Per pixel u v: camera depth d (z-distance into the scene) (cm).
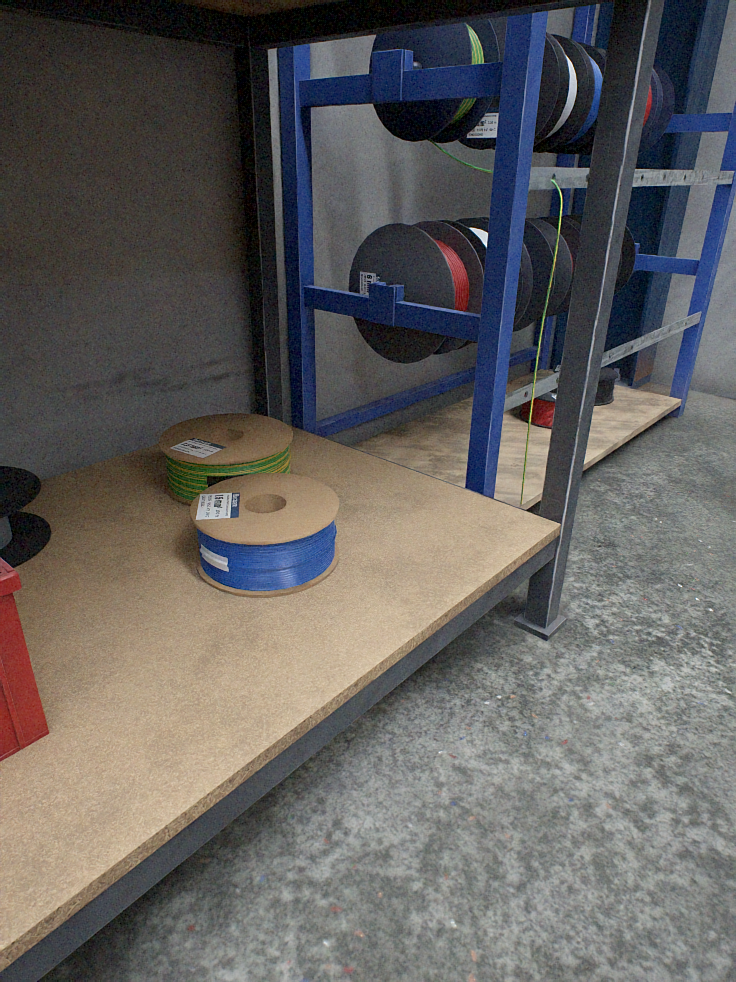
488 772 80.1
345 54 127.7
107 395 112.1
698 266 179.6
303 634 71.8
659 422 192.4
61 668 66.4
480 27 107.0
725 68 187.8
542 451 156.2
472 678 94.8
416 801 76.3
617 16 70.5
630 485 153.7
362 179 140.9
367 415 160.1
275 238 120.8
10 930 43.7
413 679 94.4
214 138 112.6
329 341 148.2
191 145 109.9
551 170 101.9
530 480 141.6
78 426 109.9
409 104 110.8
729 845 72.0
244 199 117.5
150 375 117.1
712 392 217.3
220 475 95.5
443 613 75.6
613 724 87.4
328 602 77.1
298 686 64.6
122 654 68.4
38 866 47.7
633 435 170.0
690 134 190.4
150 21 93.6
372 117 137.7
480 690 92.7
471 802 76.3
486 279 103.0
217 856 69.9
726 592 115.2
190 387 124.1
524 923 64.2
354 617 74.6
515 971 60.3
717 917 65.0
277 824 73.4
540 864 69.6
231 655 68.5
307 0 93.0
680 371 191.3
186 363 121.9
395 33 108.4
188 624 73.0
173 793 53.4
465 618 81.0
